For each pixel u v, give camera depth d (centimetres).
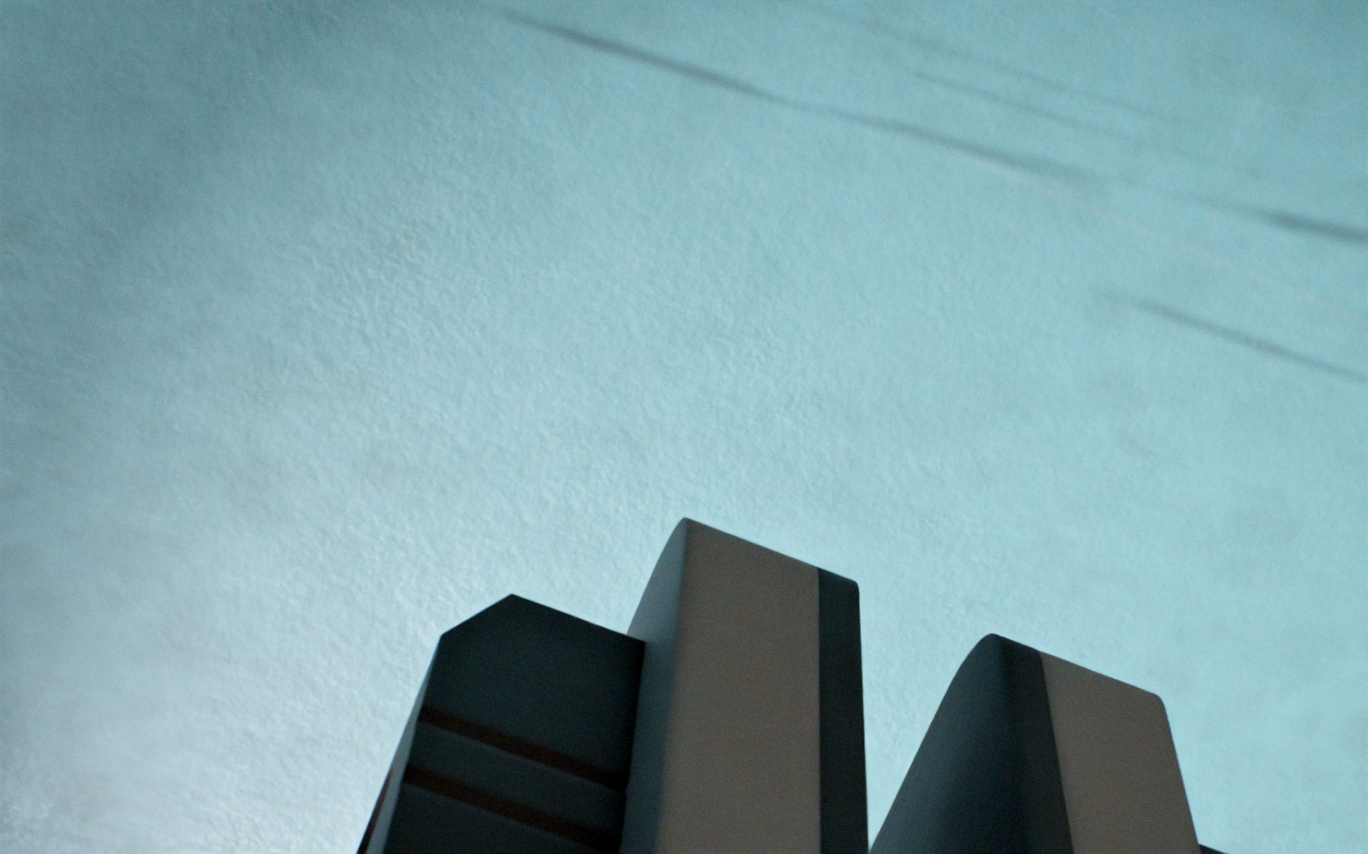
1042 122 27.2
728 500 28.6
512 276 26.9
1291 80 27.5
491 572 28.4
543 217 26.7
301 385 27.0
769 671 9.4
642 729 9.4
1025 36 26.7
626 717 9.6
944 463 28.9
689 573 9.8
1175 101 27.4
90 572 27.6
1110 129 27.4
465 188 26.4
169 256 26.1
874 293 27.8
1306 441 29.6
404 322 26.9
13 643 27.8
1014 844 9.3
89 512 27.2
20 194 25.5
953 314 28.0
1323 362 29.2
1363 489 30.1
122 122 25.4
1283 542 30.2
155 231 26.0
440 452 27.7
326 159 26.0
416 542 28.1
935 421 28.6
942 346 28.2
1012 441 28.9
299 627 28.3
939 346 28.2
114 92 25.3
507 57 25.8
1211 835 32.0
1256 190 28.0
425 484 27.8
